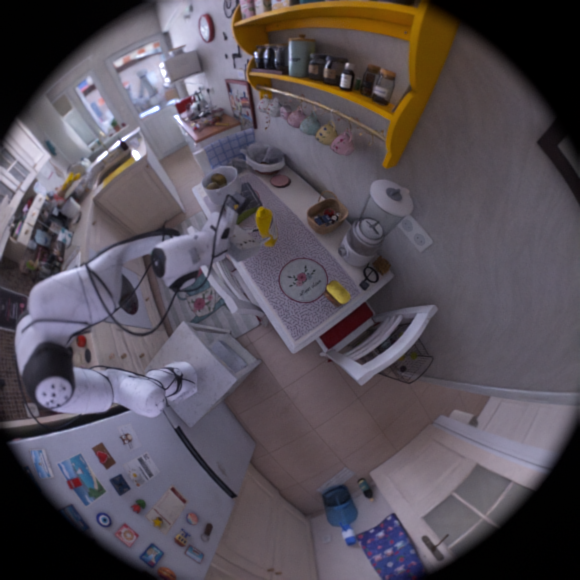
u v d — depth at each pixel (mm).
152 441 441
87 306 180
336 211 864
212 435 805
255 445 1092
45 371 85
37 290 101
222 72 695
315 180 911
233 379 688
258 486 869
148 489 247
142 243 334
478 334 454
